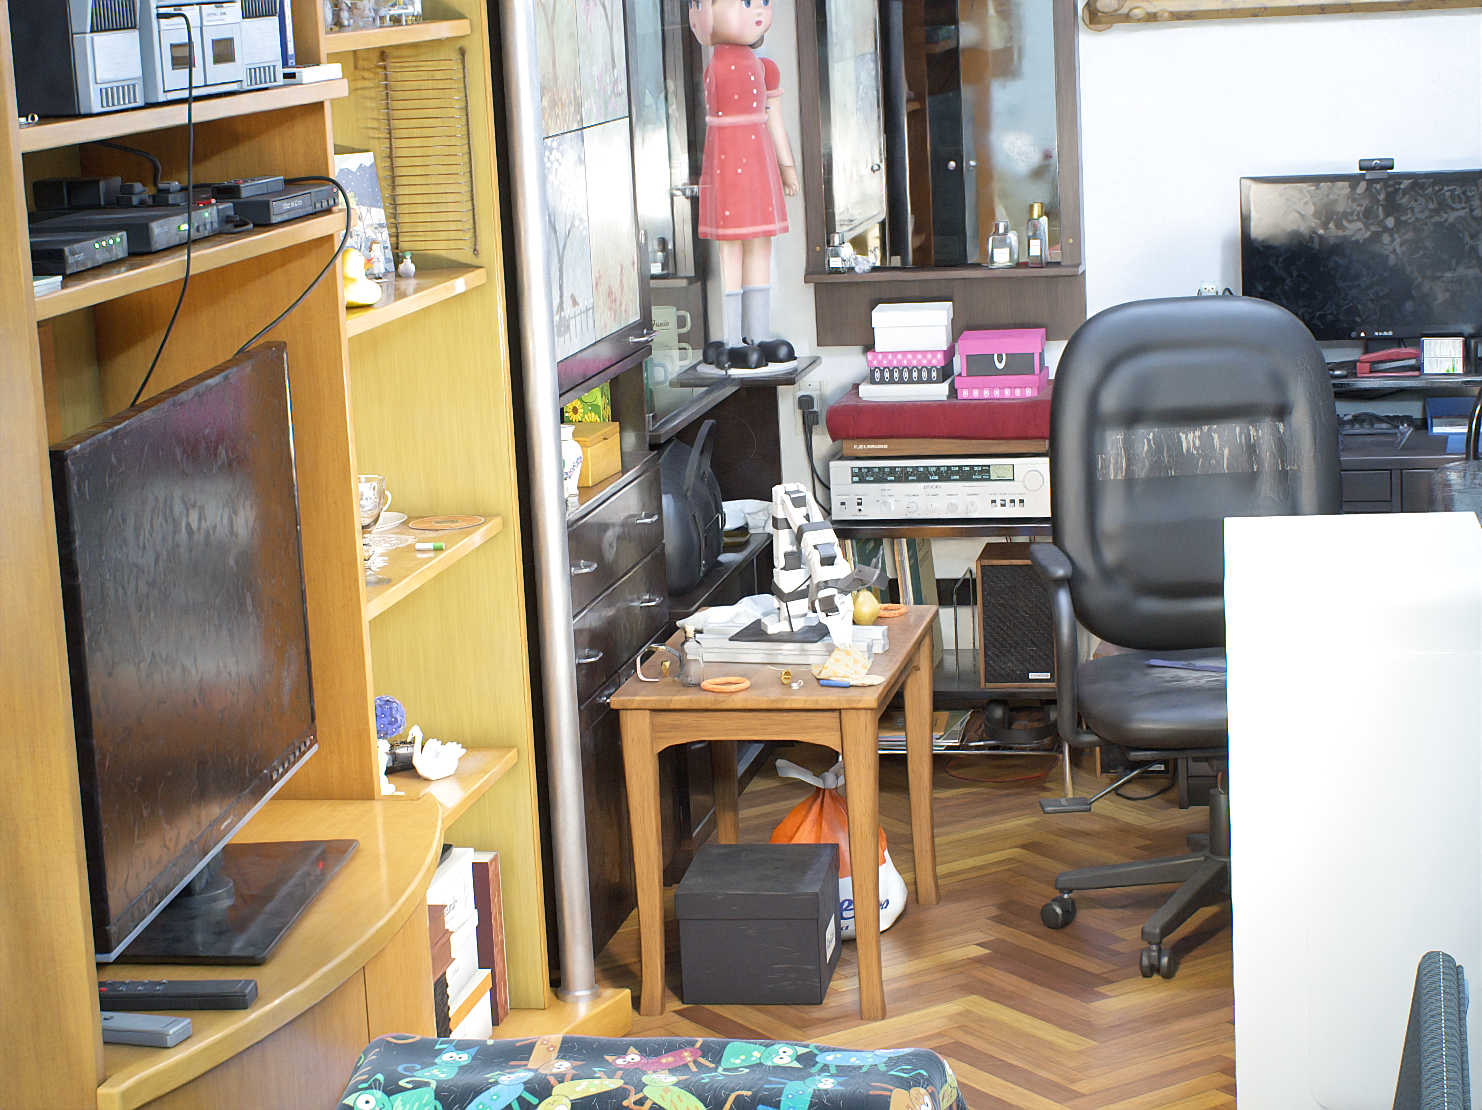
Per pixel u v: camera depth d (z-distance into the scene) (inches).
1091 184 269.51
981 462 257.09
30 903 129.66
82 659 133.84
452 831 205.29
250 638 159.28
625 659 225.46
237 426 158.01
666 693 208.68
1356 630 173.06
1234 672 174.47
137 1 138.34
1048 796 262.16
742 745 264.20
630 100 228.94
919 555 266.41
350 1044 149.78
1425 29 261.62
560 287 210.28
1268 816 175.75
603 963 224.73
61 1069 130.85
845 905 225.50
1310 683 173.83
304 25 165.27
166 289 169.60
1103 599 226.33
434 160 196.88
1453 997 106.76
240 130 167.06
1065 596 215.94
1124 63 267.01
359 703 171.98
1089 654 277.40
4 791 128.92
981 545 277.45
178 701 147.00
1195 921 227.36
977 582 259.30
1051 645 259.31
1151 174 268.34
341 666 171.77
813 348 277.04
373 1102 131.97
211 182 167.94
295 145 166.62
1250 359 225.76
